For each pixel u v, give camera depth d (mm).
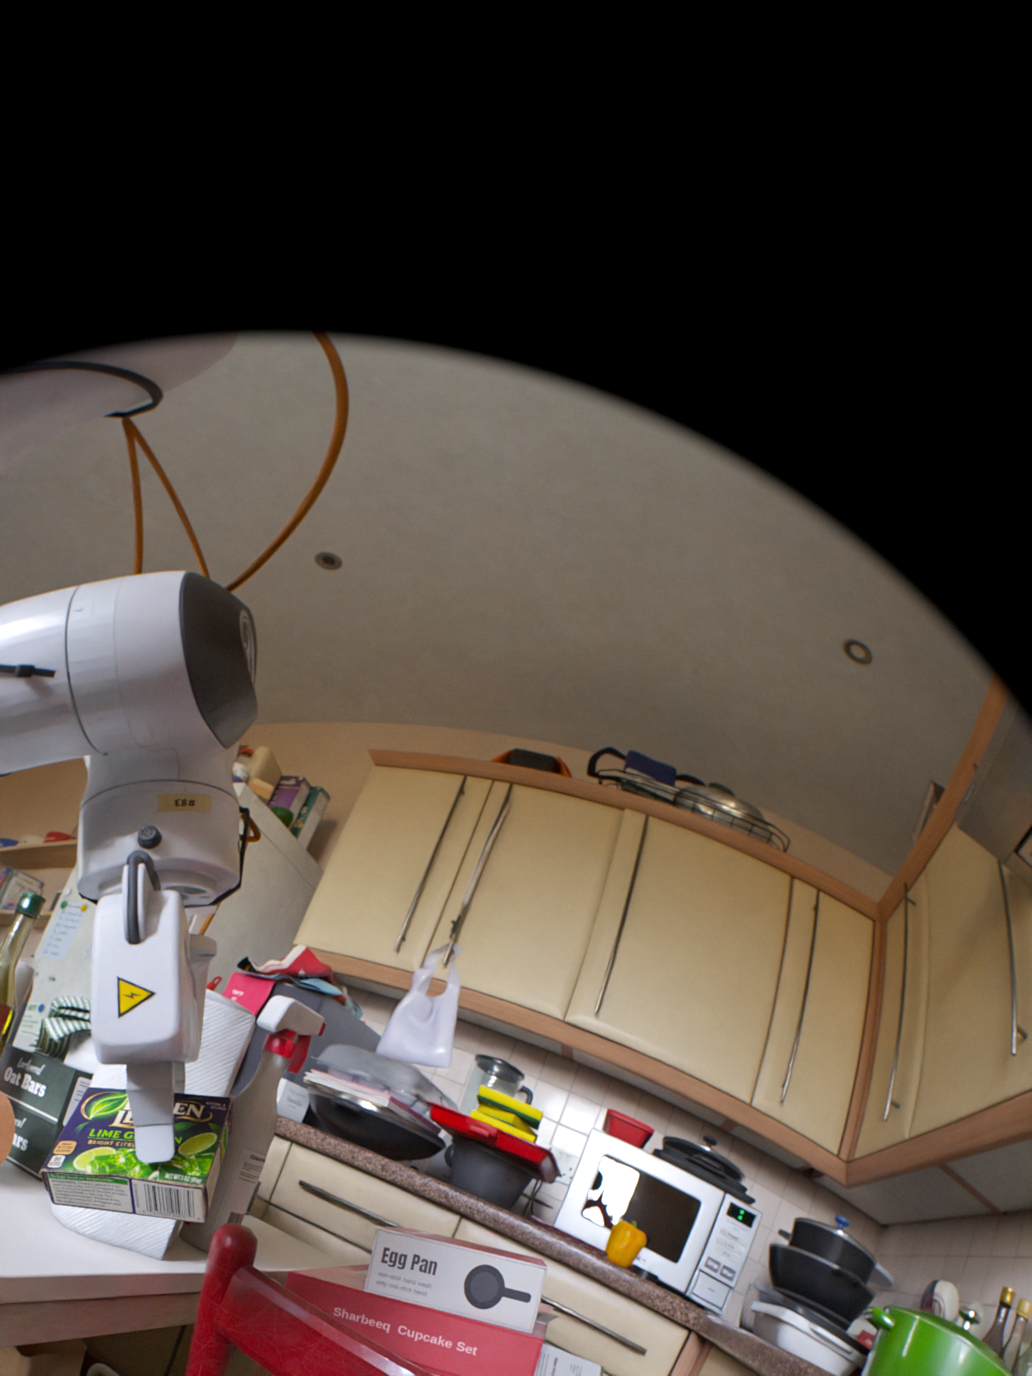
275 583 1002
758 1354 573
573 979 1257
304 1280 620
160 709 166
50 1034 632
